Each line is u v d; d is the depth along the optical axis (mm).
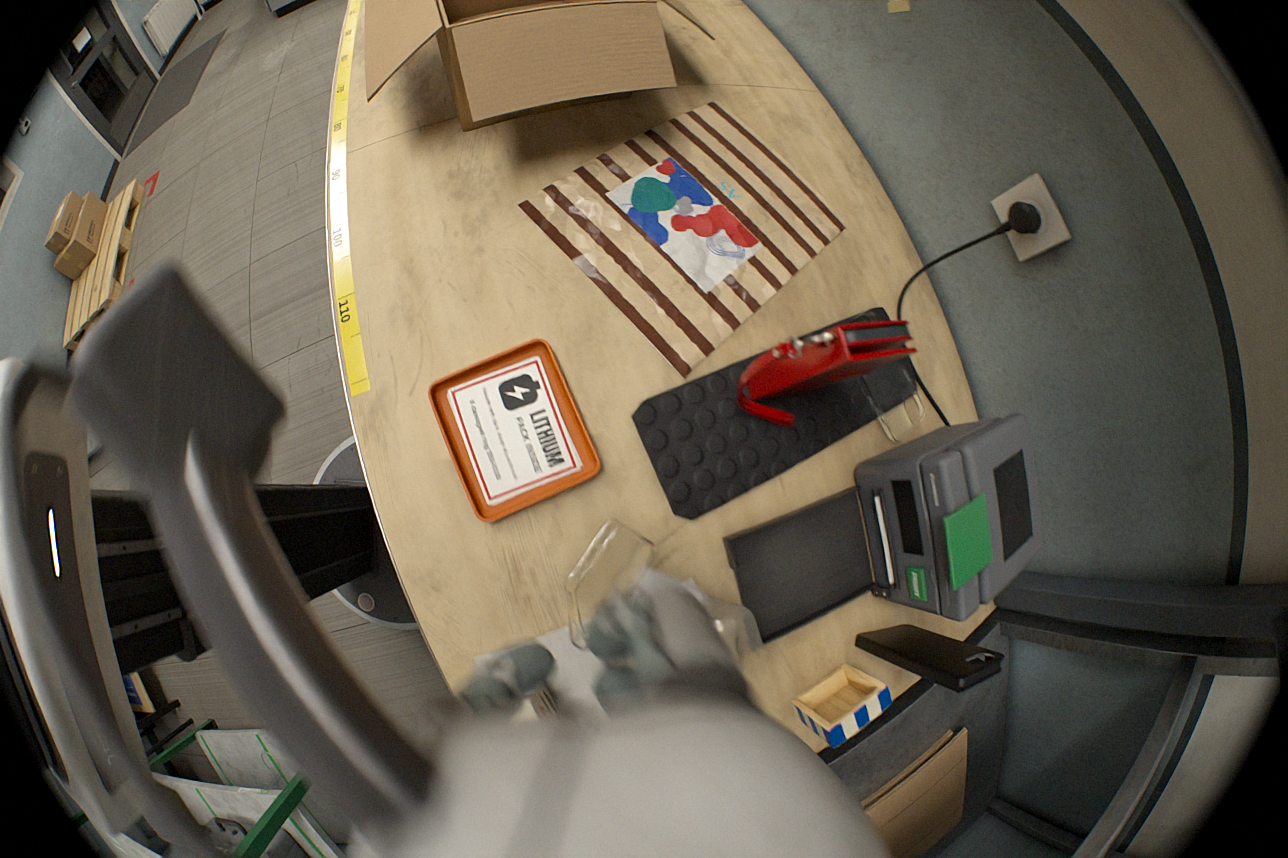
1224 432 127
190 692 809
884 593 407
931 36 308
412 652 1085
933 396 488
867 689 368
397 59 269
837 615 423
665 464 401
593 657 369
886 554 397
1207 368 144
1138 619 222
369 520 885
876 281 490
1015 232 347
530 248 405
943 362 500
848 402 450
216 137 1060
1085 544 349
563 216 415
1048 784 336
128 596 179
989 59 258
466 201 398
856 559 431
